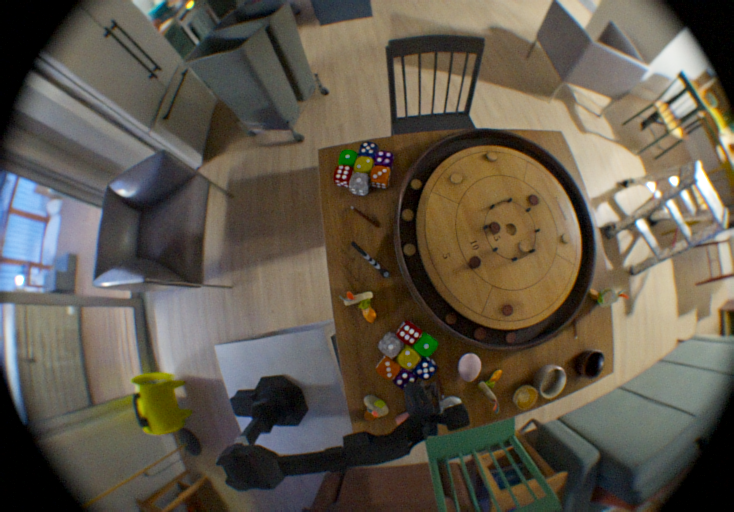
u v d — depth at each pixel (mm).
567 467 613
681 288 1046
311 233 1462
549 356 548
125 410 998
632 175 1285
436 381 577
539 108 1470
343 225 674
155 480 905
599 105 1427
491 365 568
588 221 568
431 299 609
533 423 1073
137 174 895
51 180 693
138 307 1458
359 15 1810
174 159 955
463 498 717
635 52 735
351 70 1686
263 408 590
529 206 603
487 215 612
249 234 1509
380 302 629
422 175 667
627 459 414
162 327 1475
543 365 546
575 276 553
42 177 619
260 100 1146
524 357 559
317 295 1396
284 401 654
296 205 1505
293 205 1508
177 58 1129
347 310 634
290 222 1490
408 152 693
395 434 363
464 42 632
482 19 1734
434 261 607
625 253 1204
